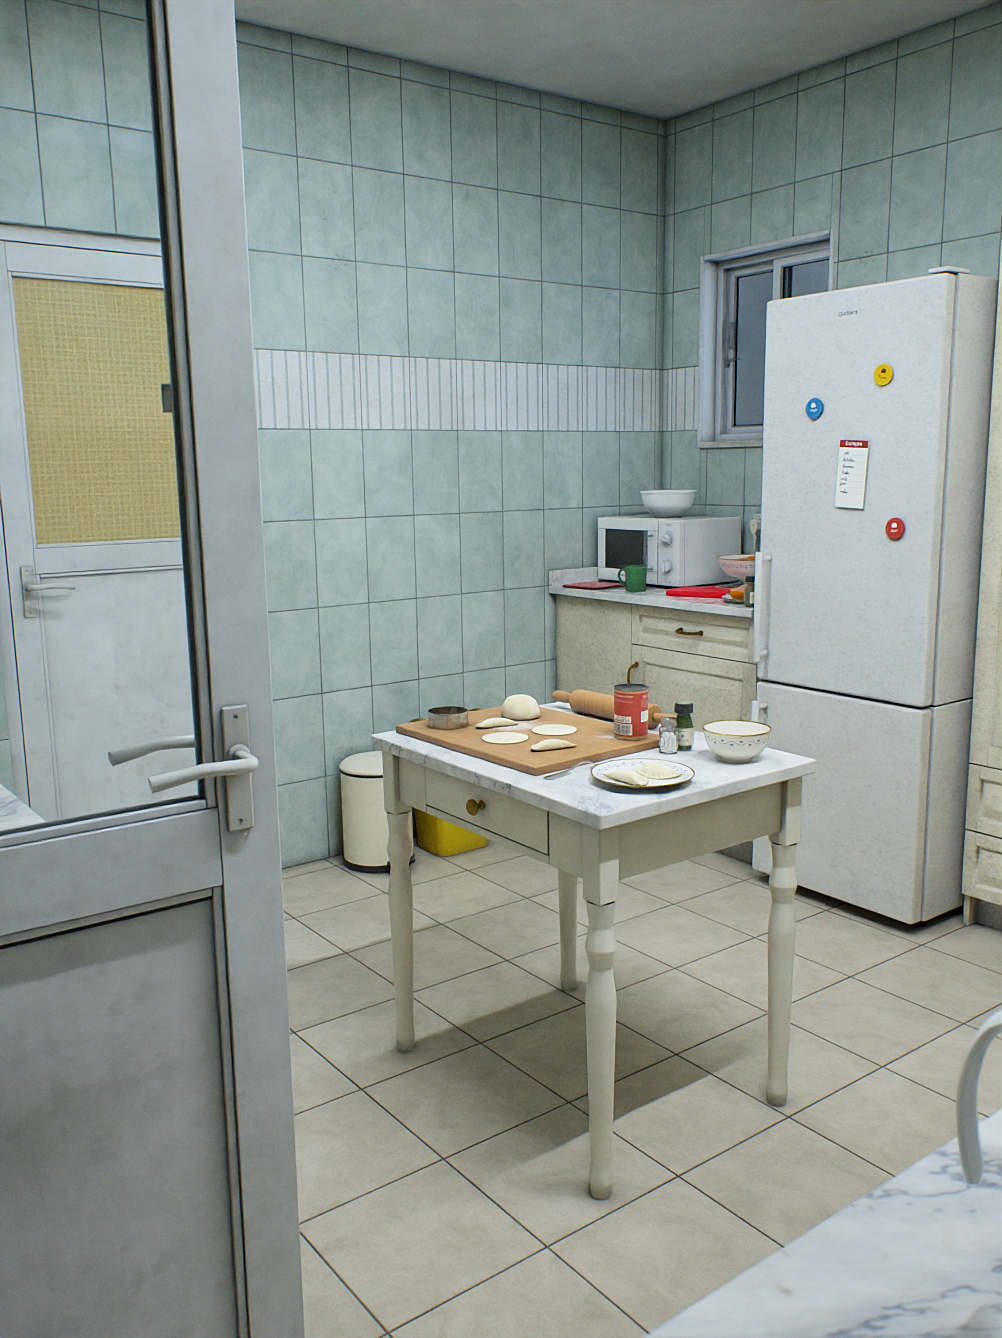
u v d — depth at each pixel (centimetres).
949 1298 65.0
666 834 213.3
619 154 442.0
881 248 384.0
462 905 360.1
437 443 409.9
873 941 328.6
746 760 230.2
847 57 385.9
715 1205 213.3
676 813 214.2
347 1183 221.5
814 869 354.9
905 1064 261.8
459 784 237.5
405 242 391.4
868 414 320.0
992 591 317.6
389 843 261.6
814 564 340.9
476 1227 208.2
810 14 349.7
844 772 341.3
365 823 387.0
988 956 317.8
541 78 402.4
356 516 394.1
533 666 450.9
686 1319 63.6
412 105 385.9
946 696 323.9
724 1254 200.2
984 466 319.5
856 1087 252.5
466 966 316.2
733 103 426.1
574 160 429.5
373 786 384.3
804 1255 68.5
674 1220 209.3
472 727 257.1
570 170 429.0
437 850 405.8
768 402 347.4
